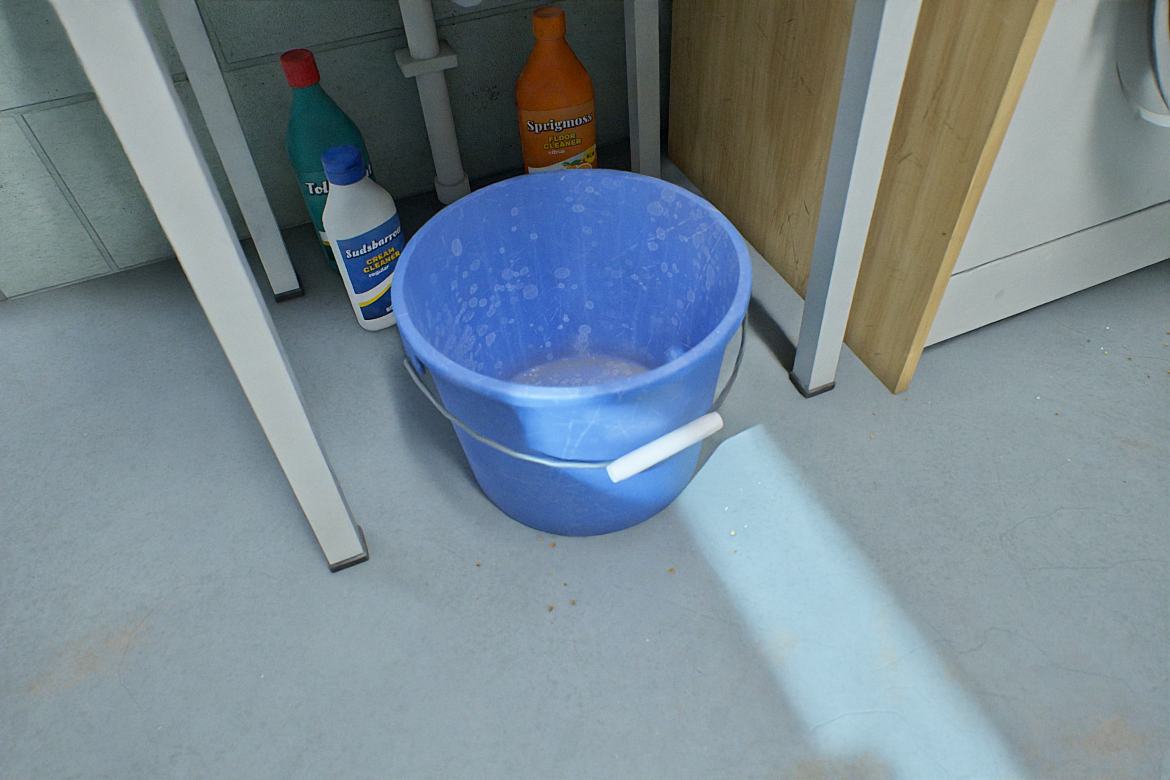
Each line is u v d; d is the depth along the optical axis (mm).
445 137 1009
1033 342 847
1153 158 747
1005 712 583
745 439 773
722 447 768
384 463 773
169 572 699
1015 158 664
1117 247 841
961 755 564
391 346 889
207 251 442
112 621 669
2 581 701
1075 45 598
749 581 667
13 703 623
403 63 926
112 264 1000
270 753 588
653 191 697
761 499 724
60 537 731
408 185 1088
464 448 689
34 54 816
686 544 695
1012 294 822
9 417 840
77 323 943
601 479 624
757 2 809
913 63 633
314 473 598
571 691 609
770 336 872
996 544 680
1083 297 892
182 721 607
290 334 912
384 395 837
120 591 688
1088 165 713
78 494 764
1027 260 787
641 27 895
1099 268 858
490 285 752
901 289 738
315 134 851
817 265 699
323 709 609
